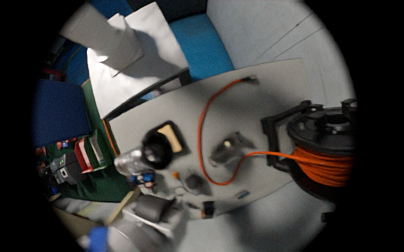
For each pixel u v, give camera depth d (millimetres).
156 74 245
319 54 186
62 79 1036
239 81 239
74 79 1041
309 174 120
